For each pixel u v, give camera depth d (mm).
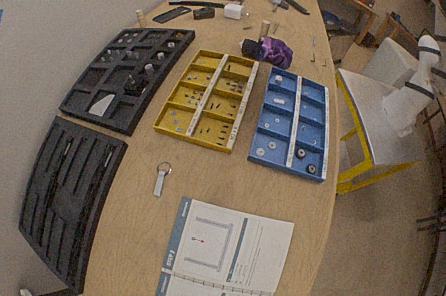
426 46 184
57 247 252
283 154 366
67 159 326
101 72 427
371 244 1055
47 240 252
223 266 286
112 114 367
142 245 298
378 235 1078
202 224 313
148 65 401
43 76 293
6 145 219
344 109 1511
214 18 556
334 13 2134
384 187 1235
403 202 1174
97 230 300
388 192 1217
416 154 422
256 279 277
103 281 260
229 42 495
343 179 571
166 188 339
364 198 1203
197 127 382
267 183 348
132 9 510
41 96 313
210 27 528
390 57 821
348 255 1040
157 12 589
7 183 231
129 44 456
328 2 1983
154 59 423
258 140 375
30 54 211
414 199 1178
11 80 182
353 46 2034
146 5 570
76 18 300
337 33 1273
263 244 301
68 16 267
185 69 415
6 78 162
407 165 528
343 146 1007
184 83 406
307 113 405
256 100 415
